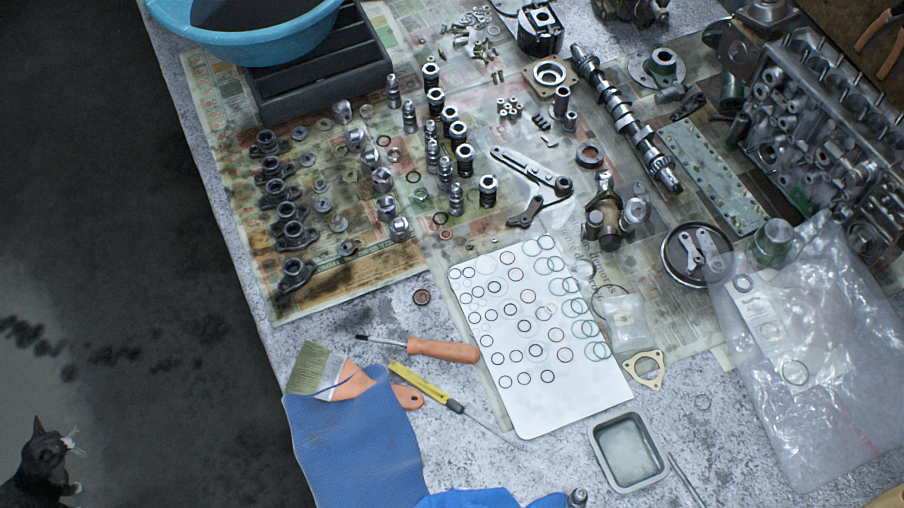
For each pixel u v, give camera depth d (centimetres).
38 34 269.5
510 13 142.1
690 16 142.2
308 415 107.3
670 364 110.3
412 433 106.2
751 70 115.0
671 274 116.4
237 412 203.0
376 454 104.9
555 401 107.6
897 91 110.7
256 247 120.4
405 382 109.9
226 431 200.7
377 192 124.8
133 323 215.6
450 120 125.0
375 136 130.1
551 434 106.0
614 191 124.0
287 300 116.1
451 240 120.4
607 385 108.5
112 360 210.5
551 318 113.4
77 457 198.0
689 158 126.3
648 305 114.6
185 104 134.6
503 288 115.9
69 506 187.6
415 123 128.6
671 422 106.4
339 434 105.2
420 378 108.8
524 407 107.2
